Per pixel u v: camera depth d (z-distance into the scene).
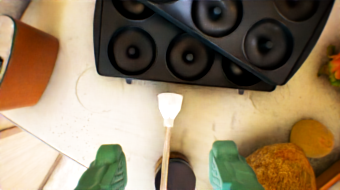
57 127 0.298
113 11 0.274
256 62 0.278
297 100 0.311
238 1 0.263
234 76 0.300
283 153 0.254
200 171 0.311
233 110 0.308
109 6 0.273
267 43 0.260
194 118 0.306
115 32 0.275
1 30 0.193
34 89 0.263
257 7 0.259
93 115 0.299
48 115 0.297
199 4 0.270
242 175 0.121
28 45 0.221
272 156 0.254
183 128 0.306
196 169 0.311
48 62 0.270
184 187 0.271
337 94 0.313
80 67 0.295
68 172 1.083
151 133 0.305
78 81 0.296
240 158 0.139
